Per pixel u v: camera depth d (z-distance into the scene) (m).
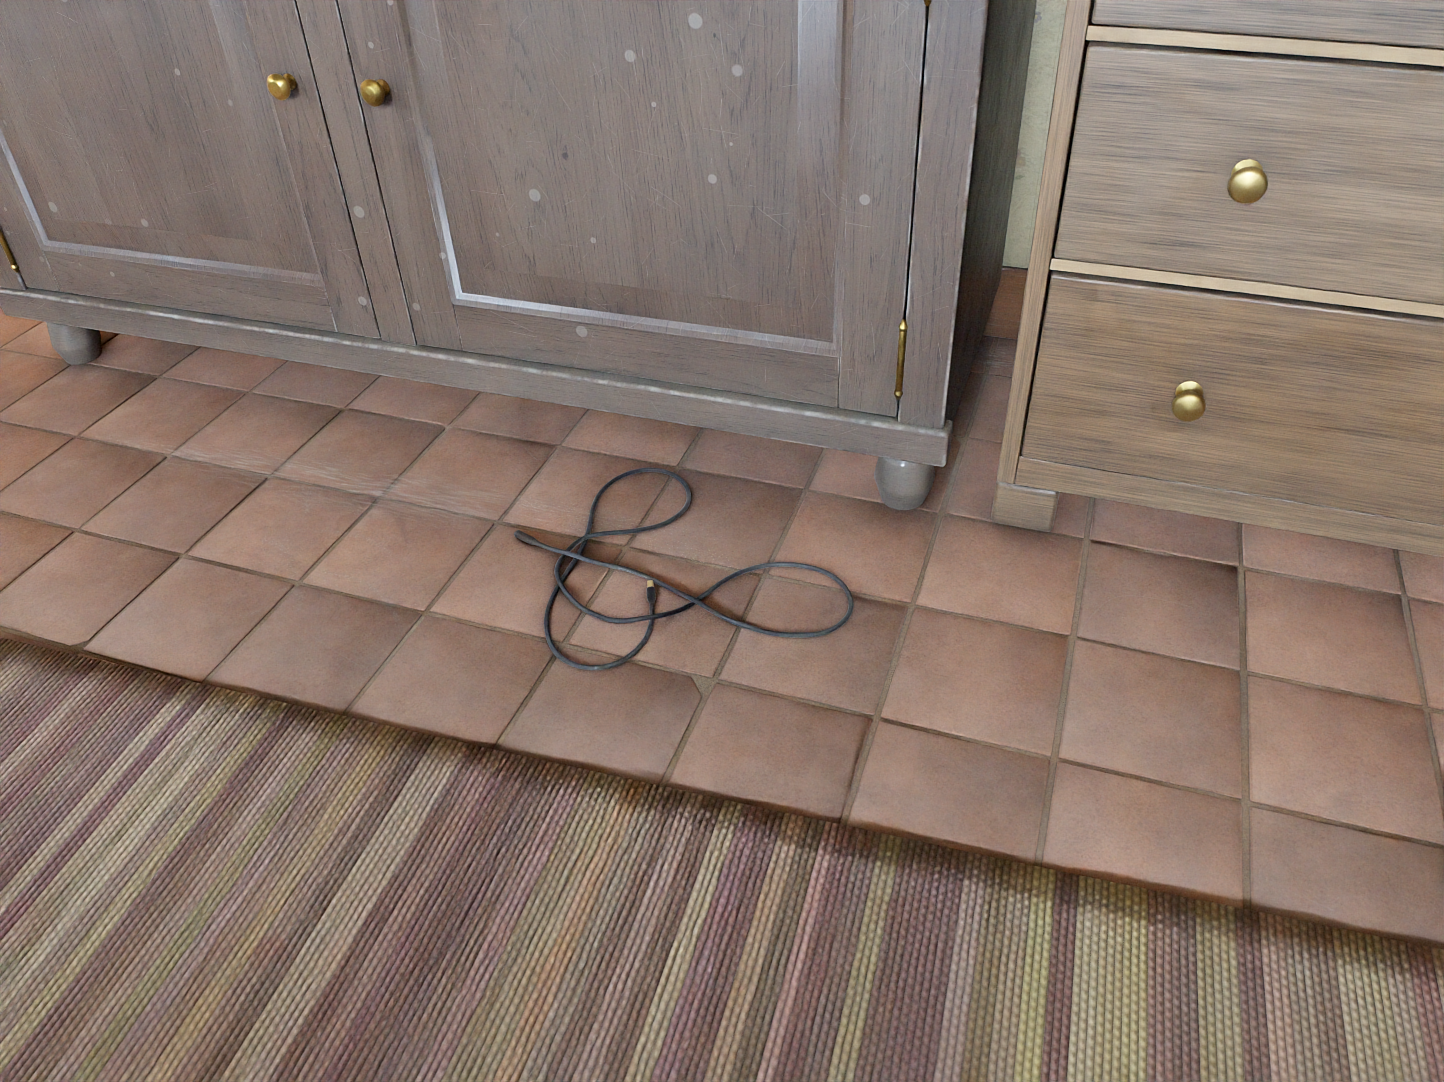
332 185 1.235
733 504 1.294
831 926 0.855
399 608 1.177
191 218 1.341
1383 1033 0.768
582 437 1.417
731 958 0.837
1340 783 0.948
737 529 1.257
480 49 1.073
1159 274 1.008
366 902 0.886
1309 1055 0.758
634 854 0.914
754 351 1.183
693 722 1.036
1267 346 1.010
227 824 0.951
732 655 1.100
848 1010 0.800
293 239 1.311
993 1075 0.759
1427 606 1.115
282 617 1.169
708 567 1.207
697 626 1.135
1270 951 0.821
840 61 0.972
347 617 1.165
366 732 1.029
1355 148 0.883
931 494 1.295
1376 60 0.844
